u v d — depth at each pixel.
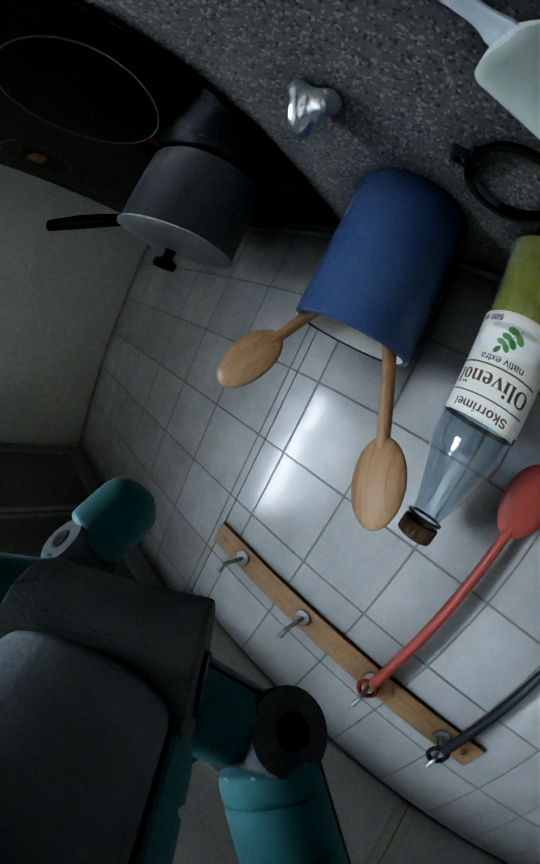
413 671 0.277
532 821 0.114
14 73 0.102
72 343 0.721
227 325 0.487
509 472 0.240
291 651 0.381
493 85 0.055
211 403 0.499
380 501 0.209
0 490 0.530
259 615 0.419
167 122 0.204
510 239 0.177
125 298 0.746
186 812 0.183
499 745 0.190
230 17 0.072
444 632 0.264
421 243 0.187
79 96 0.159
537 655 0.195
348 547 0.344
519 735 0.180
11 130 0.217
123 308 0.746
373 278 0.199
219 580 0.471
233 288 0.484
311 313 0.250
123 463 0.679
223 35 0.089
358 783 0.261
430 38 0.052
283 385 0.413
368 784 0.260
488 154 0.111
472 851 0.136
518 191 0.124
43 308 0.619
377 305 0.203
